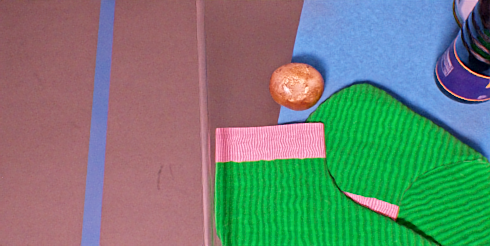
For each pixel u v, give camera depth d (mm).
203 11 425
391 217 364
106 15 1539
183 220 1235
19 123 1389
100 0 1568
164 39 1484
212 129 420
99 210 1260
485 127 401
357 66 434
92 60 1468
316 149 392
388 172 379
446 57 384
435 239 360
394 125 389
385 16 456
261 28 463
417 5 459
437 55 434
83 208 1266
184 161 1305
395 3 461
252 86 436
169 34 1491
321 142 394
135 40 1490
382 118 393
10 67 1476
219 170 398
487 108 408
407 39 443
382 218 359
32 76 1457
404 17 454
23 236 1244
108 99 1404
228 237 374
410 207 371
